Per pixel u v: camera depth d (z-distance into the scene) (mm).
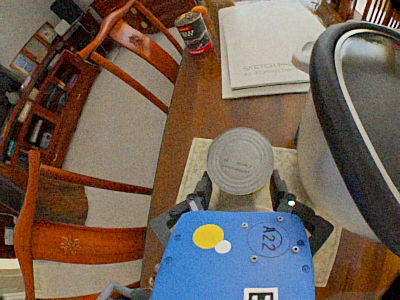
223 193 251
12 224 965
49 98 1484
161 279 68
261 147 157
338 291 115
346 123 63
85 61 1727
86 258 250
